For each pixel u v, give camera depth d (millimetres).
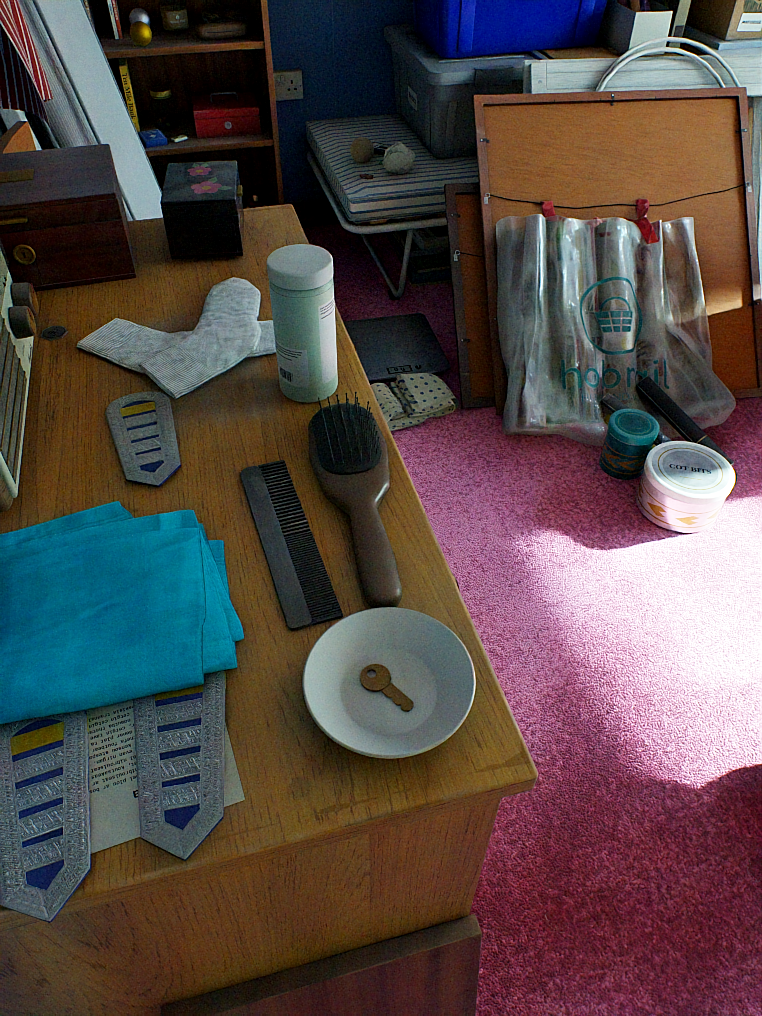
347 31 2484
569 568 1696
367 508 588
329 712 465
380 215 2213
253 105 2353
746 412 2102
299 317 643
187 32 2239
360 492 601
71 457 655
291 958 617
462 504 1839
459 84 2180
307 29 2450
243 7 2338
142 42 2108
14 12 1092
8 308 682
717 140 2121
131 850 422
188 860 418
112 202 812
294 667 507
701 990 1120
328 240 2823
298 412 702
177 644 488
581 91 2117
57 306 832
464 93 2203
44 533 587
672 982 1126
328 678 485
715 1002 1109
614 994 1115
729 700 1463
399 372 2165
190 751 458
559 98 2071
